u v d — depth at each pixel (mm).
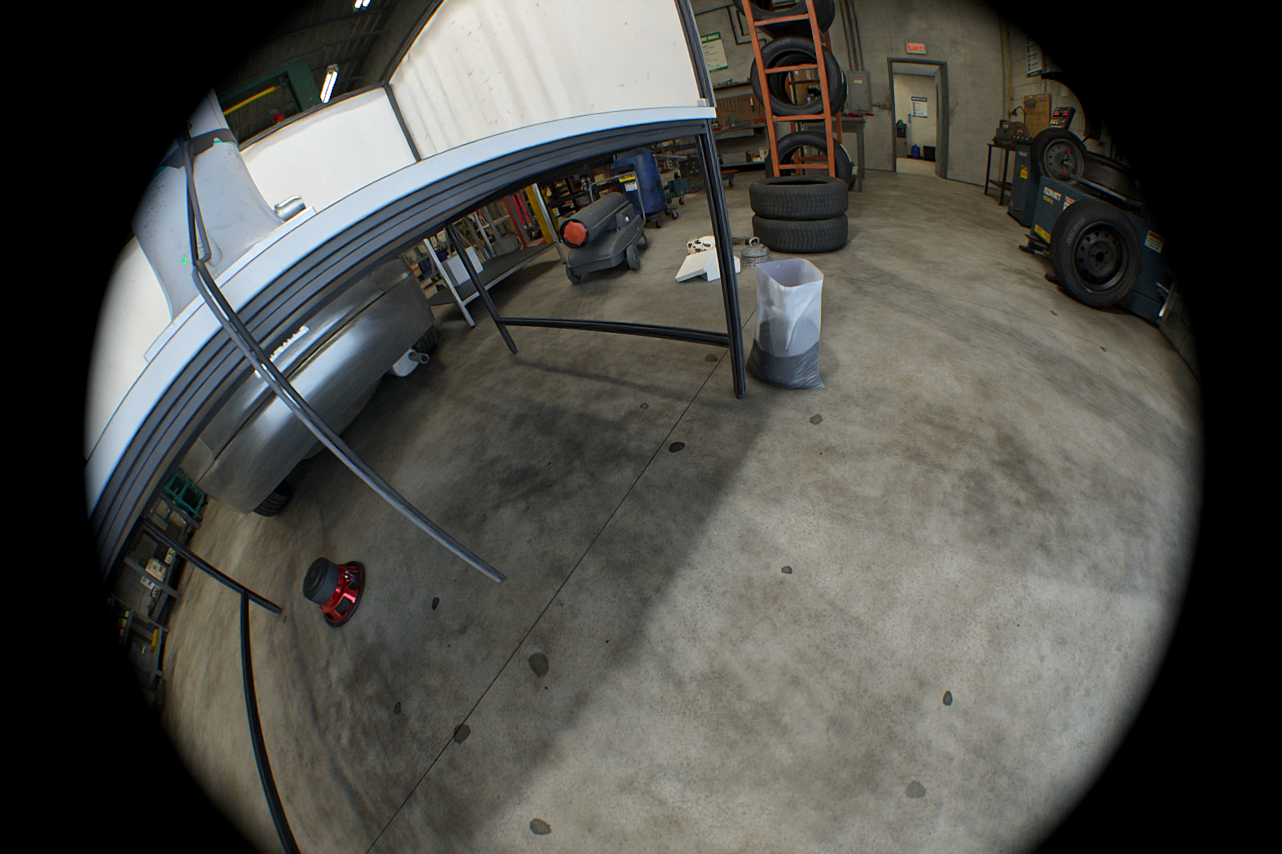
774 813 353
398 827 372
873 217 2073
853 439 820
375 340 1247
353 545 1050
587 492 939
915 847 216
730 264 717
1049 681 284
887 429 807
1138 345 565
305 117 506
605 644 648
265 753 332
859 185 2760
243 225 119
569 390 1304
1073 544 409
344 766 473
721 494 826
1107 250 581
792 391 995
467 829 388
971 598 473
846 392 934
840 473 768
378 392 2073
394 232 213
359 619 810
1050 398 661
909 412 819
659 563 747
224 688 631
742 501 797
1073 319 824
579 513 898
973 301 1083
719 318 1392
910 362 944
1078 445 531
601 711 553
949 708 364
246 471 855
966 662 402
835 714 443
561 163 313
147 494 302
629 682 583
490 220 3660
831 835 293
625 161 2402
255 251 126
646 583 722
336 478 1449
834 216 1536
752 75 1407
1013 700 307
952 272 1285
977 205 2207
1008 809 172
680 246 2258
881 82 2827
